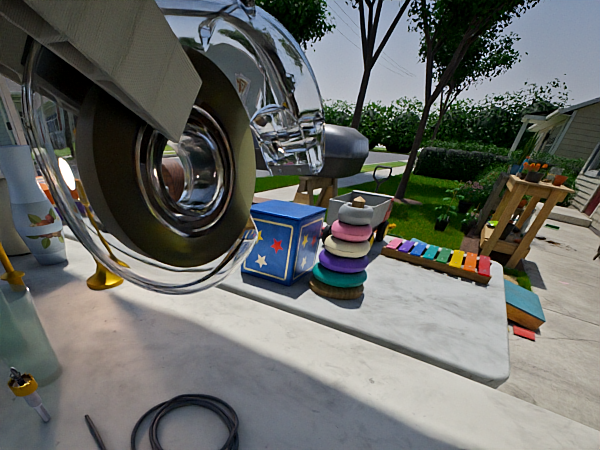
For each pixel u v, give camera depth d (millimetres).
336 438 331
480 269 701
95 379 392
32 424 332
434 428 346
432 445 327
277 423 345
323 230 917
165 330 487
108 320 507
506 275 2801
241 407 362
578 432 347
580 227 5487
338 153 2052
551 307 2372
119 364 417
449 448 324
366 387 397
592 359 1799
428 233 3655
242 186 94
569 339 1978
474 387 405
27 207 595
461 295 642
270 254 611
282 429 338
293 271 612
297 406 366
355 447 322
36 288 598
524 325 2048
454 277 725
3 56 63
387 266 758
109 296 575
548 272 3079
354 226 518
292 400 374
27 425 331
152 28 51
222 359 433
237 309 548
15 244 716
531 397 1493
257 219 582
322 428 341
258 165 2427
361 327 515
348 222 520
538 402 1466
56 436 321
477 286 689
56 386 380
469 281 710
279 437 330
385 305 585
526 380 1600
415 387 400
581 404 1466
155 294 586
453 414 364
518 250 2843
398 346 486
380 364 437
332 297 596
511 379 1601
